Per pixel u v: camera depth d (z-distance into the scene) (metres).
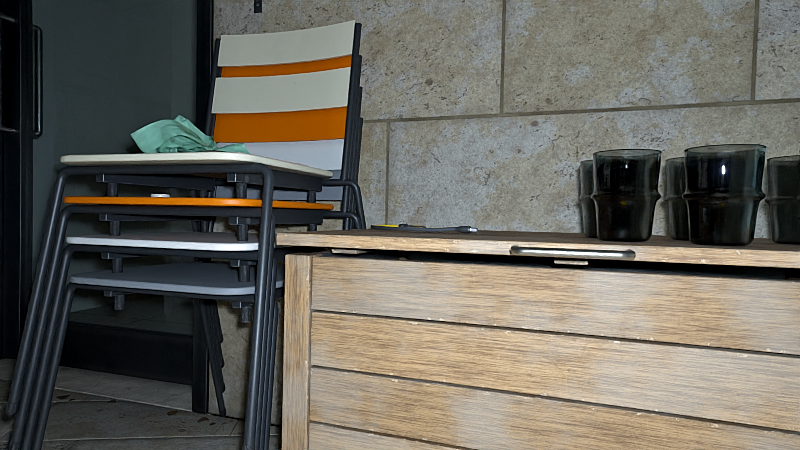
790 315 0.529
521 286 0.617
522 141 1.151
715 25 1.026
